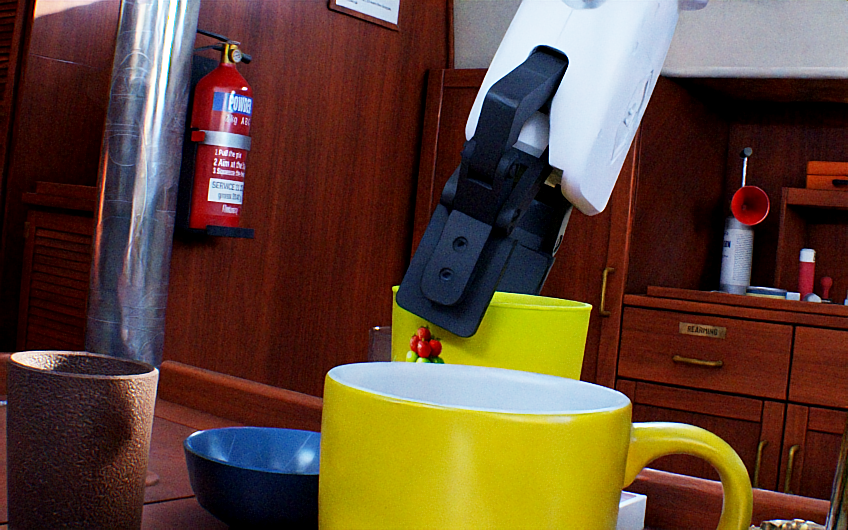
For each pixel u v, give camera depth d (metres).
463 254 0.376
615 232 2.194
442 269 0.377
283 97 2.136
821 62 2.109
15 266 2.866
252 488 0.443
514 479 0.261
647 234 2.252
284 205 2.153
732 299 2.039
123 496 0.390
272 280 2.132
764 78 2.193
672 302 2.107
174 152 0.963
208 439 0.504
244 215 2.060
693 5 0.447
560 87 0.382
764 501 0.531
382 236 2.422
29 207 2.901
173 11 0.953
